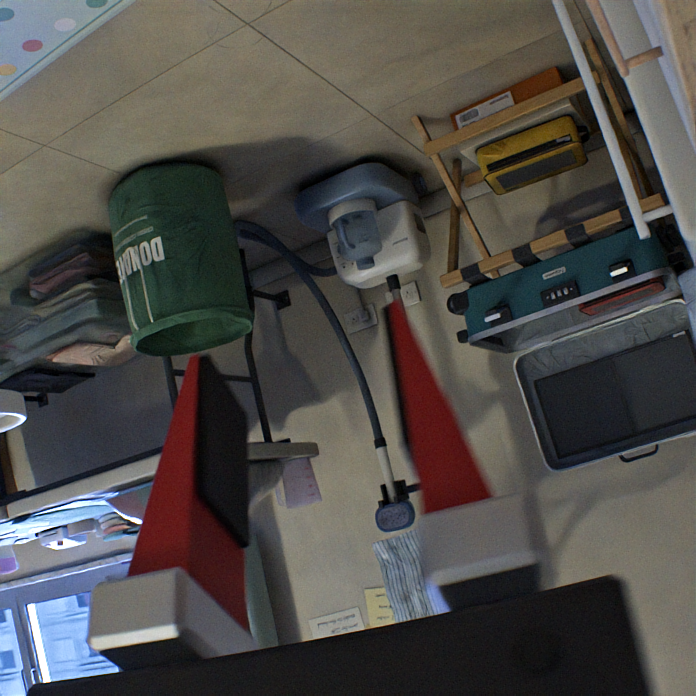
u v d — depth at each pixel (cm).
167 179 216.0
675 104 82.9
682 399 237.9
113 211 221.9
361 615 287.4
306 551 299.4
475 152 230.7
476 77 215.7
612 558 250.6
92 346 247.9
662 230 206.0
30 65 163.2
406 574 236.2
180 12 160.8
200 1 159.0
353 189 245.5
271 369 312.6
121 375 346.0
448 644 11.0
